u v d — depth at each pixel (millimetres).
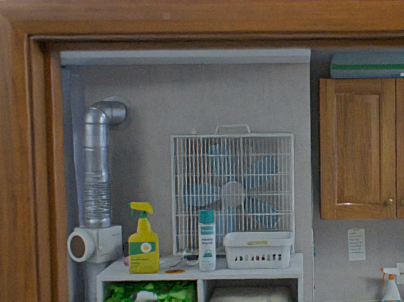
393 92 3731
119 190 3358
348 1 997
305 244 3390
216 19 997
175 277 2945
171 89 3332
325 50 4028
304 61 3245
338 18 1000
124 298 2980
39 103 1033
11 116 1001
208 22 998
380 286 4120
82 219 3363
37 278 1029
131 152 3348
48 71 1053
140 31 1000
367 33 1016
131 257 2961
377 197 3771
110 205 3261
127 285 3078
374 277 4116
